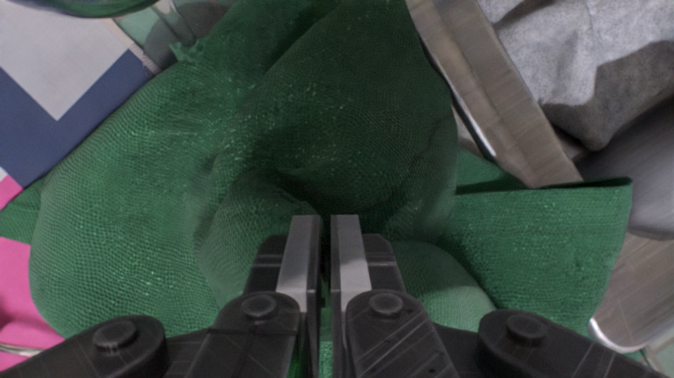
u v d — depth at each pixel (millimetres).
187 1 203
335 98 146
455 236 194
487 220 190
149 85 175
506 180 192
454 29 207
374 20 175
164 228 195
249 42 187
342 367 65
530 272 186
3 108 199
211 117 193
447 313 135
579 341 53
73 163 179
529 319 55
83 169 177
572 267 181
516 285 188
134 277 189
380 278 78
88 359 50
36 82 199
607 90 381
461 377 54
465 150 194
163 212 195
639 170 308
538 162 211
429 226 176
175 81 174
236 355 51
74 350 52
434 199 169
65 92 200
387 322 57
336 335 70
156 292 189
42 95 199
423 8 204
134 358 51
